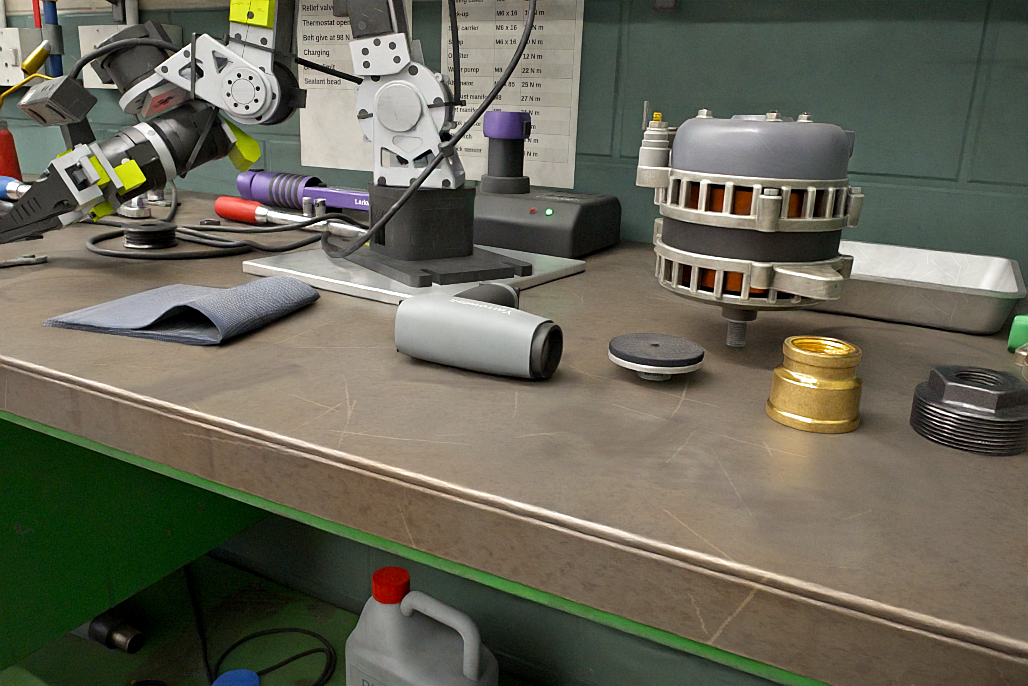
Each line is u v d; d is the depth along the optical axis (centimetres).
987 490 36.9
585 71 102.0
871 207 90.4
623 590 32.8
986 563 30.7
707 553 30.8
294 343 55.0
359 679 102.5
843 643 28.9
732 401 47.2
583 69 102.1
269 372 49.1
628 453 39.5
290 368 49.9
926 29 83.8
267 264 75.1
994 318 62.9
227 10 126.6
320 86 121.4
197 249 87.0
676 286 54.4
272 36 71.3
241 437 41.4
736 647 31.0
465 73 109.7
